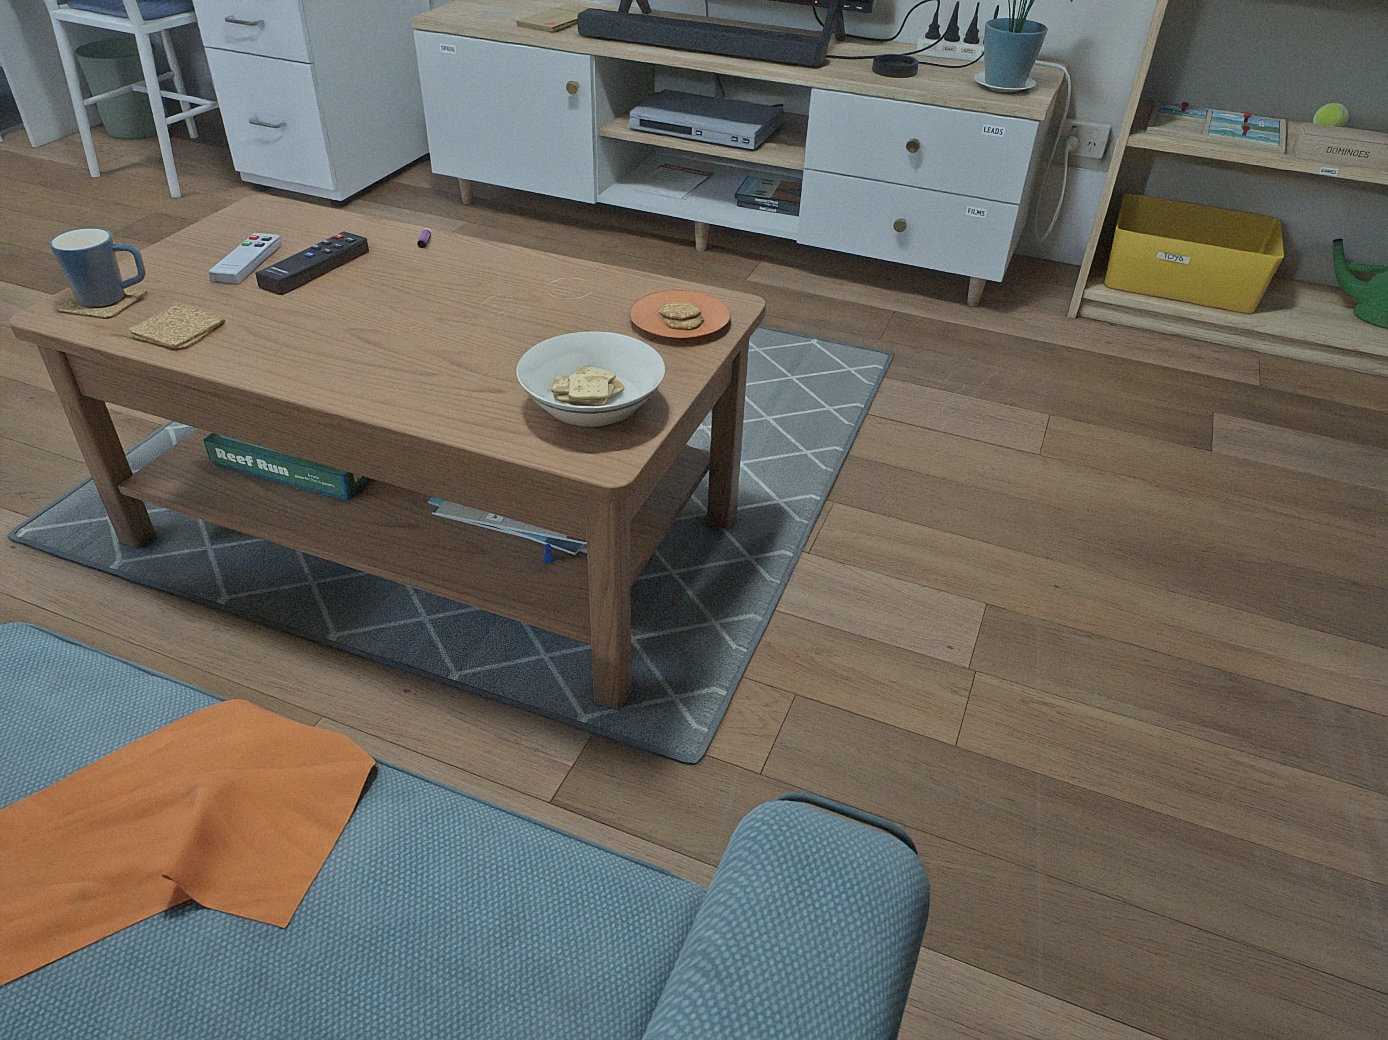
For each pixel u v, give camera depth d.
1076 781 1.446
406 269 1.665
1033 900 1.301
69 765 0.896
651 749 1.464
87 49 3.271
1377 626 1.705
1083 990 1.212
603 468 1.257
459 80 2.689
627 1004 0.747
